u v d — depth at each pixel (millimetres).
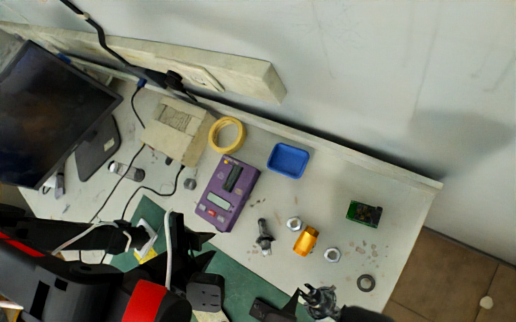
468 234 795
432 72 238
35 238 404
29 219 411
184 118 698
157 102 866
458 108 265
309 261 532
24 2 701
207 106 730
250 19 308
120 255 736
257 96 471
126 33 565
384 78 289
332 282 502
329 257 510
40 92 632
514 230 527
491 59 187
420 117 324
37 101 644
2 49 1490
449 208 634
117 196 814
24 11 818
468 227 712
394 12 198
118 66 988
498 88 209
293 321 233
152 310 260
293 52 335
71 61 959
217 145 707
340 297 487
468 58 199
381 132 431
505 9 147
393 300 1065
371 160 494
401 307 1043
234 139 695
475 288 952
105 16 518
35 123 686
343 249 513
